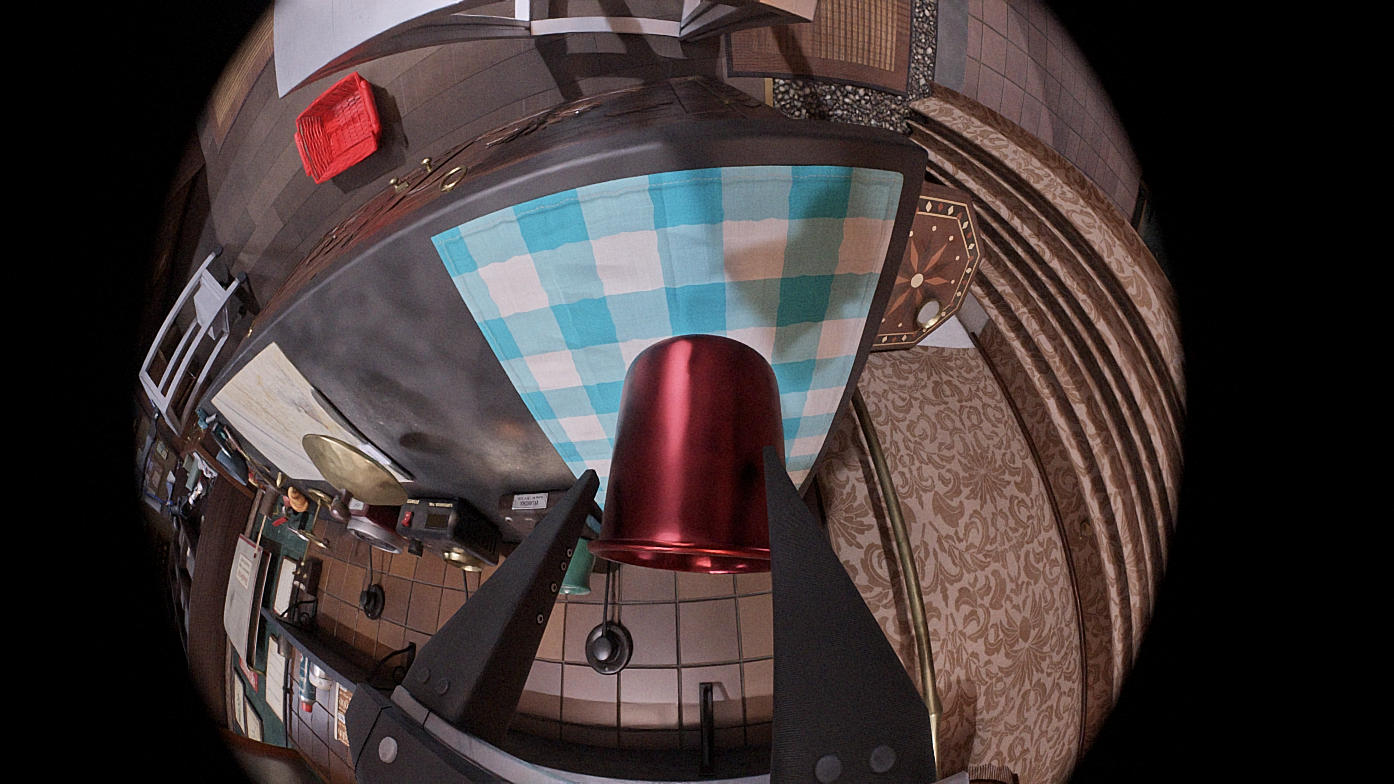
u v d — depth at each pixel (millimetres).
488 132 656
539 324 217
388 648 484
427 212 155
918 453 592
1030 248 407
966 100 443
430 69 571
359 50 113
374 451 336
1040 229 349
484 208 154
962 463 551
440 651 63
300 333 193
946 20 380
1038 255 389
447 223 156
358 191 784
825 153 135
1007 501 476
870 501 567
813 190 150
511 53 603
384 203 469
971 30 358
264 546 661
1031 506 445
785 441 337
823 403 290
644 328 224
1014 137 351
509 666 67
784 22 151
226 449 306
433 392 266
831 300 205
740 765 289
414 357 232
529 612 79
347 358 224
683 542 92
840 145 130
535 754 312
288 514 638
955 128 487
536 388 266
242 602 429
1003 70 397
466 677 56
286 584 567
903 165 131
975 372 671
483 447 337
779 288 199
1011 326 513
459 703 51
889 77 602
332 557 616
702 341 131
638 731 402
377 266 167
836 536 546
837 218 161
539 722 414
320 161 598
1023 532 426
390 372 243
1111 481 202
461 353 233
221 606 418
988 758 209
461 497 446
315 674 336
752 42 609
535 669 469
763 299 206
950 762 248
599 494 422
